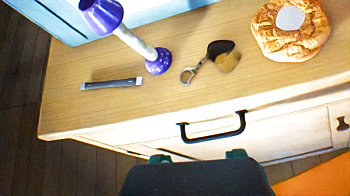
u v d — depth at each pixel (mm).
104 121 438
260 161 1057
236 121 543
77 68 501
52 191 1315
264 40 425
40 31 1892
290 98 480
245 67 431
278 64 421
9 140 1521
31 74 1725
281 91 404
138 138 559
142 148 631
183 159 789
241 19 472
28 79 1712
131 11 477
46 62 1743
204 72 442
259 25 437
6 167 1436
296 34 414
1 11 2122
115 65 485
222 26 474
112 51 501
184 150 728
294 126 678
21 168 1415
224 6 492
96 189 1280
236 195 58
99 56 503
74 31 486
